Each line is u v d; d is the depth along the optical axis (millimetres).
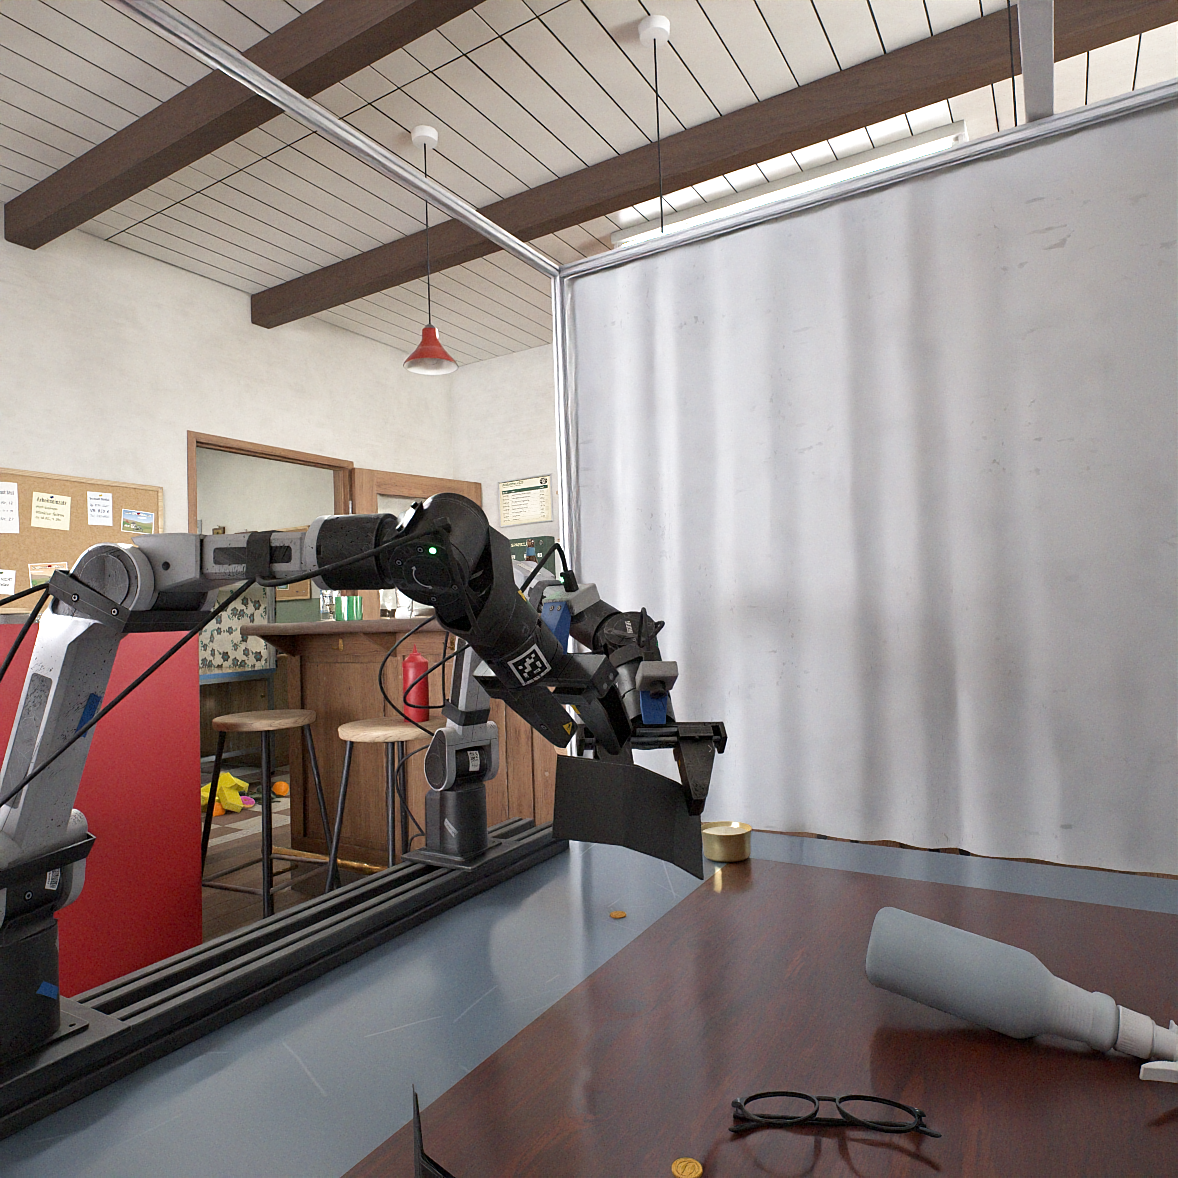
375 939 924
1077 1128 566
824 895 1038
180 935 2258
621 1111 604
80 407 3520
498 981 828
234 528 6975
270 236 3666
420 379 5426
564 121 2889
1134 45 2596
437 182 3264
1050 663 1144
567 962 867
